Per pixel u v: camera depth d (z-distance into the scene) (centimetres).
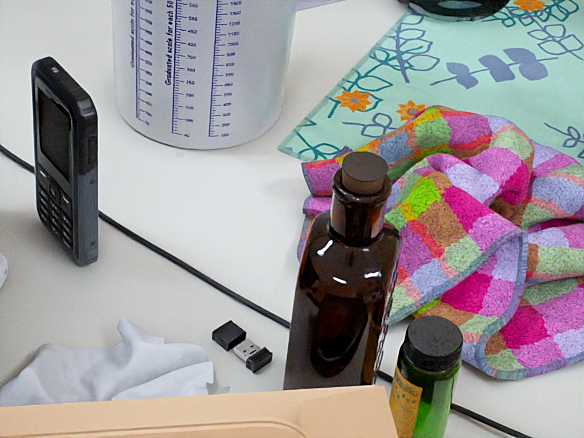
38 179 91.0
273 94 101.0
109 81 106.2
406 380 76.0
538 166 99.8
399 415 77.8
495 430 84.0
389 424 59.9
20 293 89.1
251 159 100.8
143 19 94.8
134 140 101.2
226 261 92.8
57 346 85.3
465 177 91.6
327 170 94.2
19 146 99.7
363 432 57.7
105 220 94.5
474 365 86.1
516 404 85.7
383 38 113.2
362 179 73.1
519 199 92.3
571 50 114.2
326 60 110.5
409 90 108.3
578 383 87.4
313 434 54.5
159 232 94.3
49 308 88.3
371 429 58.4
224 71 96.4
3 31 109.8
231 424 50.2
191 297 90.1
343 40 112.7
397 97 107.5
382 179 73.6
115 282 90.5
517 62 112.3
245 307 89.8
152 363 83.1
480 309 88.6
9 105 103.0
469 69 111.0
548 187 94.4
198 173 99.1
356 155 74.4
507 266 88.6
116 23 98.1
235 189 98.2
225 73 96.6
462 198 89.1
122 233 94.0
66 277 90.5
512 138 93.5
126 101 101.1
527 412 85.3
